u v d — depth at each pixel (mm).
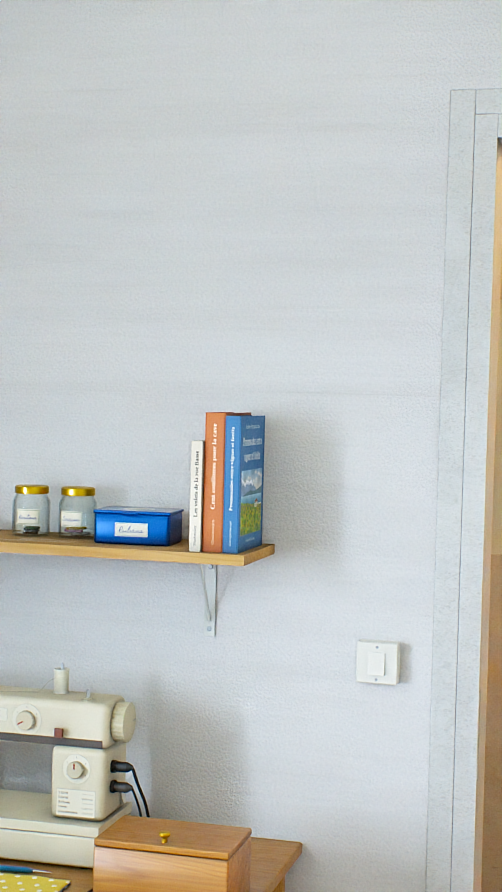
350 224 2662
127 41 2761
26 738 2569
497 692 4075
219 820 2756
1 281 2840
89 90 2783
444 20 2609
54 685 2621
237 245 2717
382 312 2651
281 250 2696
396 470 2652
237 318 2721
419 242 2631
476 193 2591
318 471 2689
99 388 2794
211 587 2743
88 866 2509
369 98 2647
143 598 2783
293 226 2689
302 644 2706
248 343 2717
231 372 2727
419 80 2623
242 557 2504
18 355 2835
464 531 2612
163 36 2743
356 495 2673
